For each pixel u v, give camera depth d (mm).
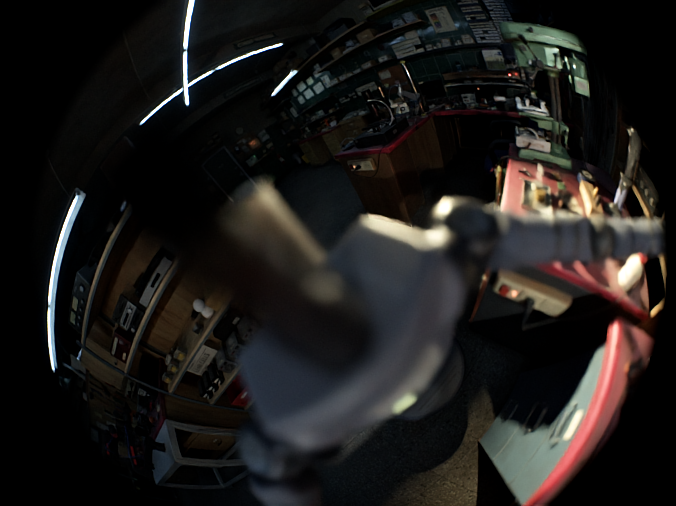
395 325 146
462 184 1691
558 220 151
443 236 219
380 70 1935
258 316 70
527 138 420
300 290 86
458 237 208
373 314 162
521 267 358
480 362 759
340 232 2112
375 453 654
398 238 206
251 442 138
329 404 124
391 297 165
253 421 171
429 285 160
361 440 745
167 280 580
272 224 206
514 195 433
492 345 778
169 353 792
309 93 3111
